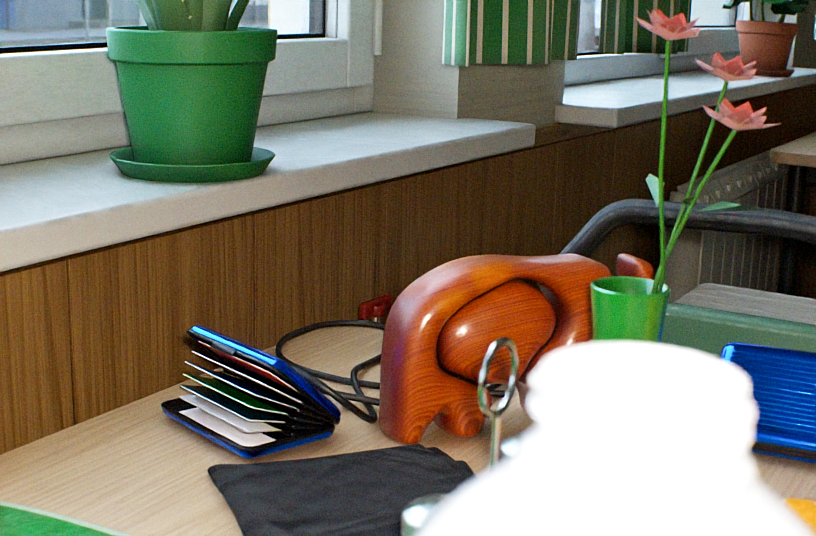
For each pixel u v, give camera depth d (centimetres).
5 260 78.9
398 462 74.1
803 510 64.2
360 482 70.9
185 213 94.4
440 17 151.1
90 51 110.2
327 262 130.9
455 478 71.9
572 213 190.7
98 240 86.4
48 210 85.3
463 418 78.9
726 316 97.1
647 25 61.5
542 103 175.4
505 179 167.1
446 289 76.5
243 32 96.3
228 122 99.1
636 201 101.4
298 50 138.3
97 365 101.9
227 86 97.7
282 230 122.6
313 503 67.8
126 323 104.3
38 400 96.4
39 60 104.6
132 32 95.3
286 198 106.0
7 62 101.5
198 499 68.9
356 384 87.4
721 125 259.8
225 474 70.8
